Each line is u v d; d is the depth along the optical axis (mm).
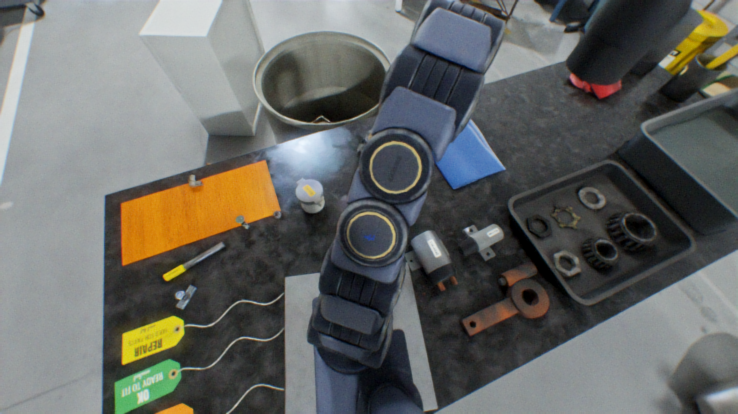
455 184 771
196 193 750
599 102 945
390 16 2893
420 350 574
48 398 1353
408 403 261
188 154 2036
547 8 3022
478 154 822
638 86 986
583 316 628
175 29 1472
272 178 779
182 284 642
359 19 2858
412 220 216
